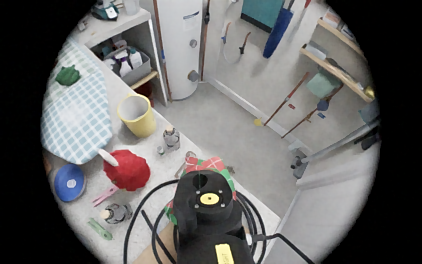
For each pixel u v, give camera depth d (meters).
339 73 0.744
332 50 0.776
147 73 1.068
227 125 1.519
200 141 1.403
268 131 1.545
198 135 1.429
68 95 0.347
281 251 0.932
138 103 0.391
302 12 0.705
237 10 0.994
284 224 1.151
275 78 1.175
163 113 1.493
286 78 1.111
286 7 0.787
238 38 1.150
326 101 0.945
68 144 0.292
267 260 0.979
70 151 0.286
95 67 0.400
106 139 0.312
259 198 1.231
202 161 0.402
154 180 0.368
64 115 0.321
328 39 0.752
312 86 0.930
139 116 0.436
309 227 0.885
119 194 0.342
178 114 1.509
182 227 0.126
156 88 1.358
